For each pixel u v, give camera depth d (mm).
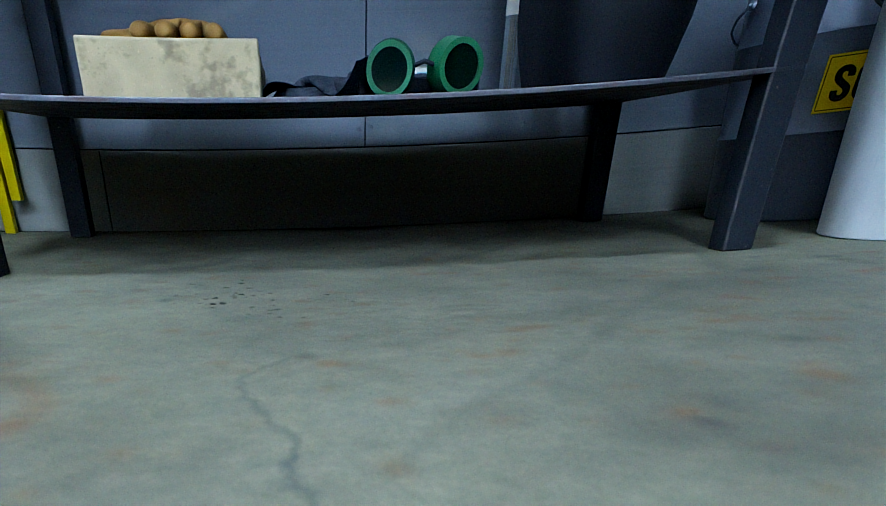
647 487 350
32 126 1443
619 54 961
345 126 1469
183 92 949
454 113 1472
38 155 1464
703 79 927
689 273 882
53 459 399
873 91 998
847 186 1039
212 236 1443
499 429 427
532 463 380
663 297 761
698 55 1462
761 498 336
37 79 1410
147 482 368
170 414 465
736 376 505
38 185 1487
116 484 367
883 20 993
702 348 575
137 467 387
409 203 1539
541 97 1030
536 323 678
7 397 502
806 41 919
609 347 589
